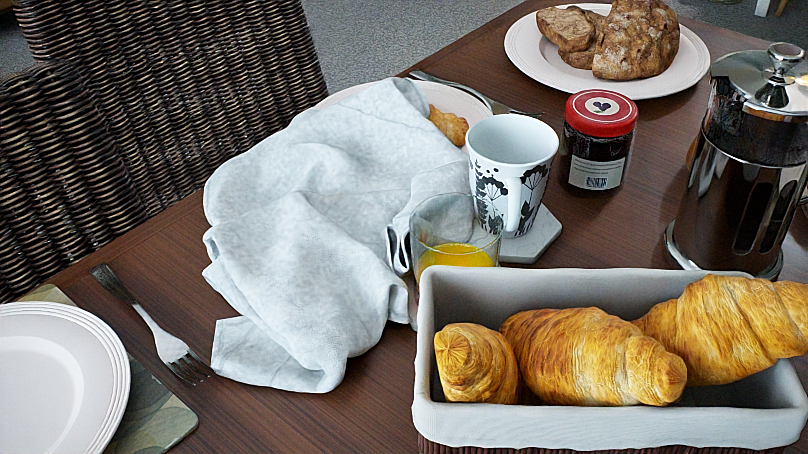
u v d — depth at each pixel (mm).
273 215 730
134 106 1015
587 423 478
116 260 738
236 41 1113
